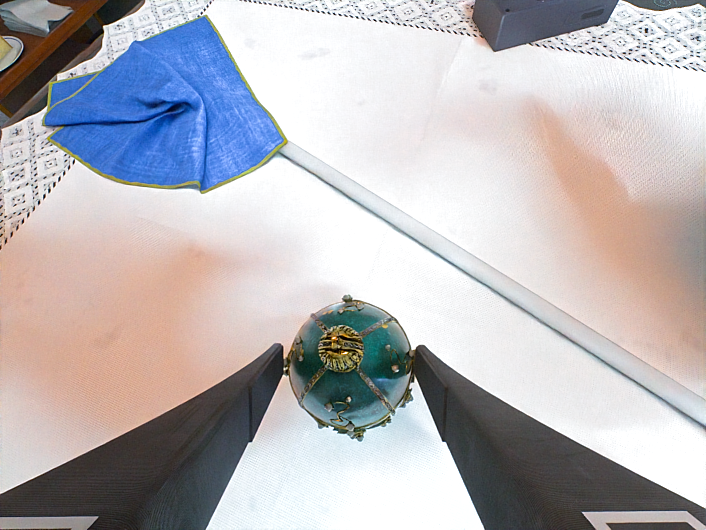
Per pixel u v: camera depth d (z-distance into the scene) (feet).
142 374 0.886
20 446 0.838
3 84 3.319
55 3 3.905
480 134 1.118
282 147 1.102
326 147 1.146
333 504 0.741
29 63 3.449
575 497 0.193
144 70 1.288
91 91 1.338
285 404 0.830
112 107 1.288
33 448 0.833
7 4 3.558
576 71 1.198
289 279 0.962
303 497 0.750
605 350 0.776
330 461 0.774
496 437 0.259
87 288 1.000
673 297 0.862
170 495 0.205
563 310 0.870
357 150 1.131
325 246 0.996
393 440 0.781
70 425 0.849
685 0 1.308
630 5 1.312
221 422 0.285
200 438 0.252
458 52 1.283
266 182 1.106
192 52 1.397
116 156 1.160
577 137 1.084
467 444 0.302
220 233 1.041
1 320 0.979
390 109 1.193
